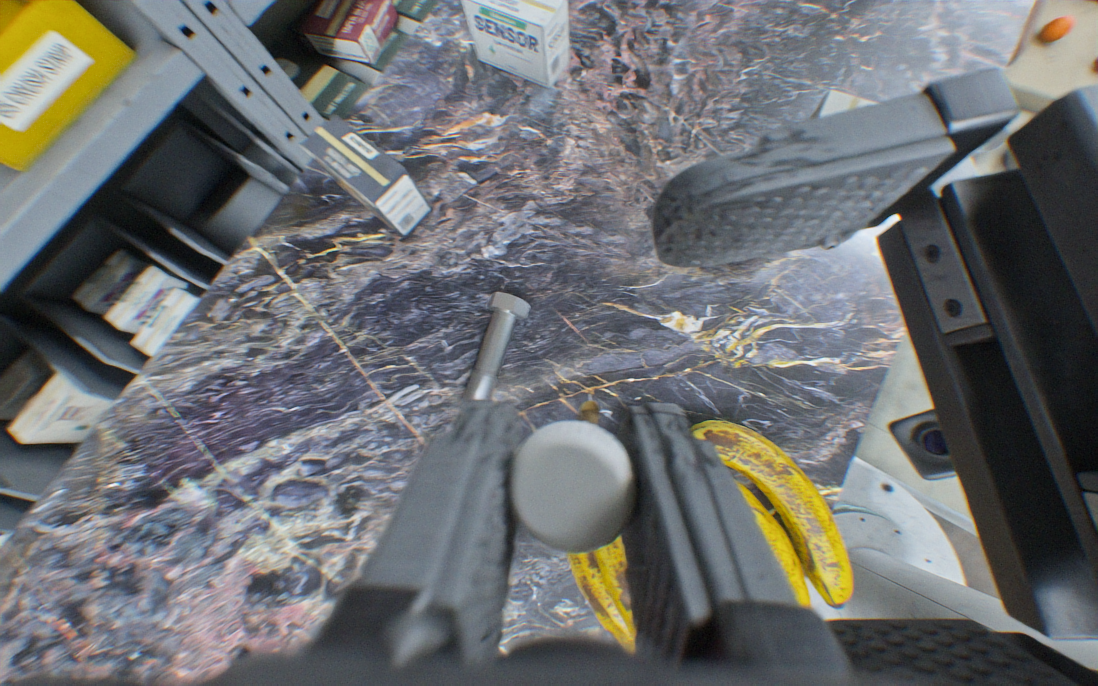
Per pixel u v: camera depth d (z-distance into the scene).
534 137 0.477
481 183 0.466
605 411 0.383
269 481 0.395
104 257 0.710
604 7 0.522
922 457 0.148
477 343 0.413
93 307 0.673
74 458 0.421
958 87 0.068
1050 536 0.079
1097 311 0.060
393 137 0.497
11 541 0.403
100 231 0.688
